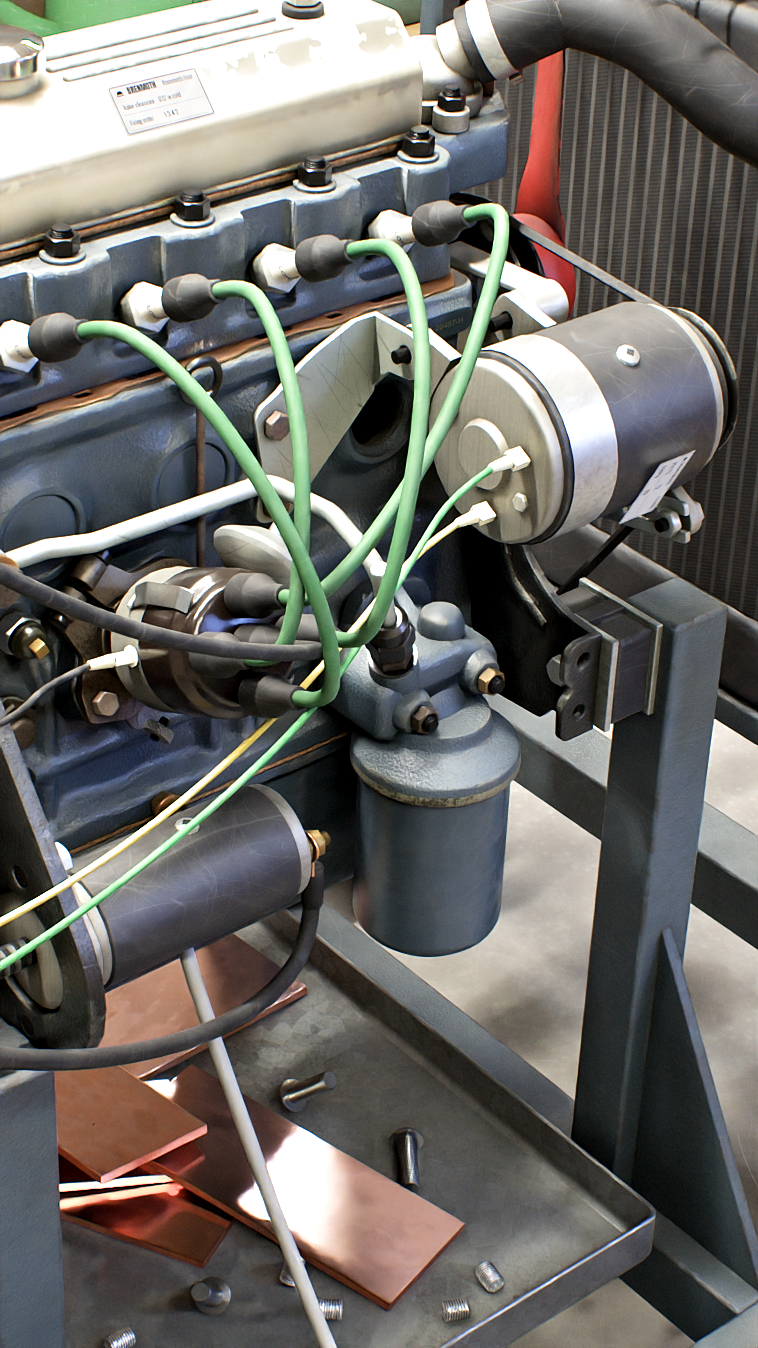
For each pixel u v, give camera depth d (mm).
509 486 1236
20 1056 1067
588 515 1243
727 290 1499
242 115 1220
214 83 1216
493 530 1258
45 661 1231
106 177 1184
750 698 1591
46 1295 1285
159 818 1132
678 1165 1529
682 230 1512
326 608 1088
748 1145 1906
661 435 1245
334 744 1361
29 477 1186
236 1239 1521
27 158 1155
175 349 1221
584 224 1577
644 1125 1543
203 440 1230
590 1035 1528
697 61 1285
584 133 1550
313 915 1298
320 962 1721
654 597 1373
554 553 1694
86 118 1176
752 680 1584
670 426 1248
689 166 1491
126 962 1204
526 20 1298
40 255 1167
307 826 1405
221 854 1231
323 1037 1674
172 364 1070
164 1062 1633
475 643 1326
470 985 2048
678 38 1285
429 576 1380
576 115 1551
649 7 1286
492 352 1230
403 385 1318
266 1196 1339
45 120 1165
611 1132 1544
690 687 1378
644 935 1459
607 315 1268
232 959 1726
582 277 1594
